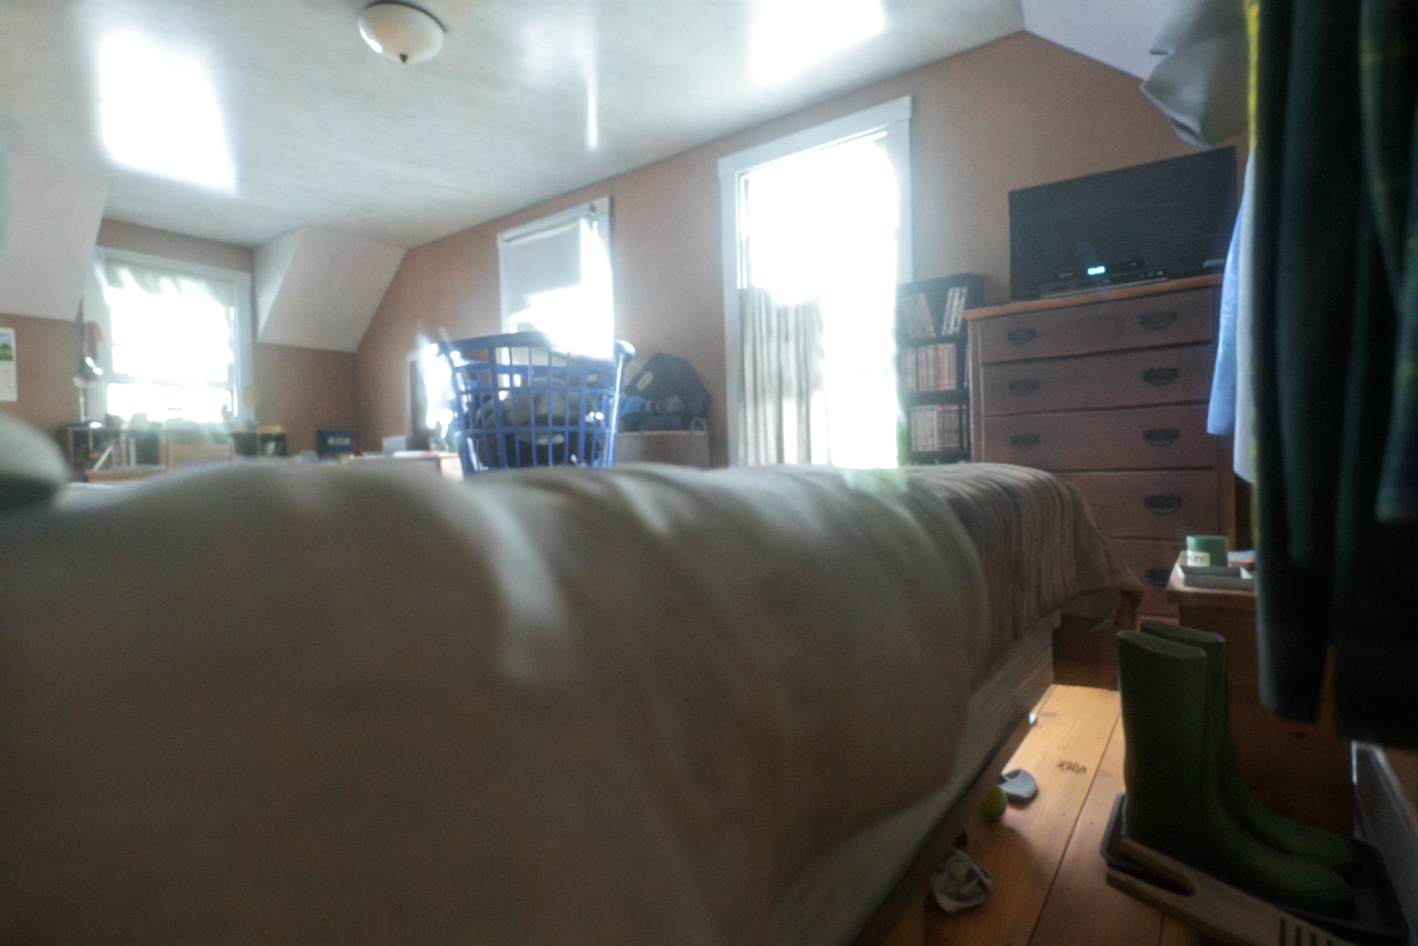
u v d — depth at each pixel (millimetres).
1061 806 1382
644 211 4063
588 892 234
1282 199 483
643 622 351
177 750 203
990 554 949
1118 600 1477
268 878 198
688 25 2775
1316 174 461
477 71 3054
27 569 229
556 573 330
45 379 4383
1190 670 1111
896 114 3163
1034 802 1401
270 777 208
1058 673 1520
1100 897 1095
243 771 206
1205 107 892
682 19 2737
